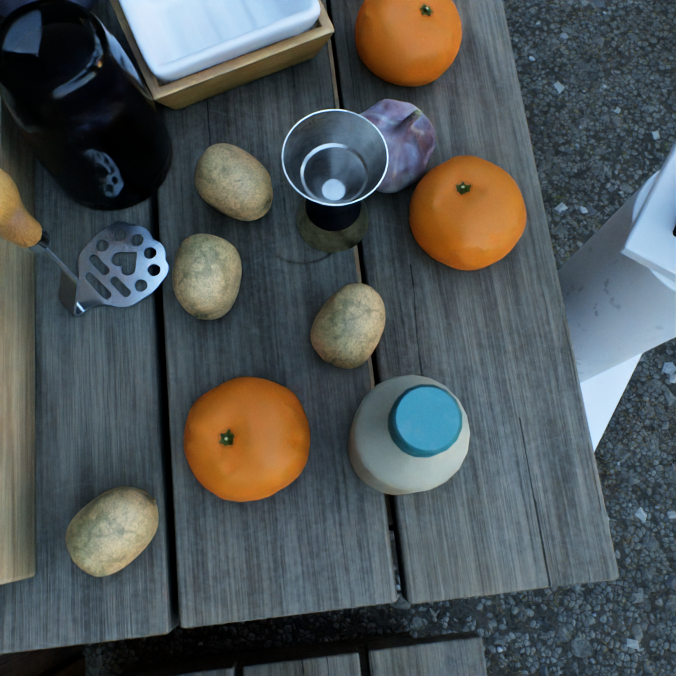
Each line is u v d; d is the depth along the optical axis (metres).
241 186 0.392
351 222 0.413
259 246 0.431
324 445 0.401
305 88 0.460
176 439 0.400
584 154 1.253
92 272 0.423
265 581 0.382
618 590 1.066
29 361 0.400
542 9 1.330
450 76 0.464
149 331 0.416
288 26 0.416
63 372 0.409
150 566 0.383
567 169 1.245
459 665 0.668
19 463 0.373
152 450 0.399
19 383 0.383
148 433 0.401
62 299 0.408
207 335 0.416
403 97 0.460
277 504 0.392
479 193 0.390
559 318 0.423
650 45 1.314
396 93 0.460
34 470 0.391
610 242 0.526
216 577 0.382
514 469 0.400
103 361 0.411
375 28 0.422
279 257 0.430
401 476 0.307
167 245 0.430
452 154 0.450
